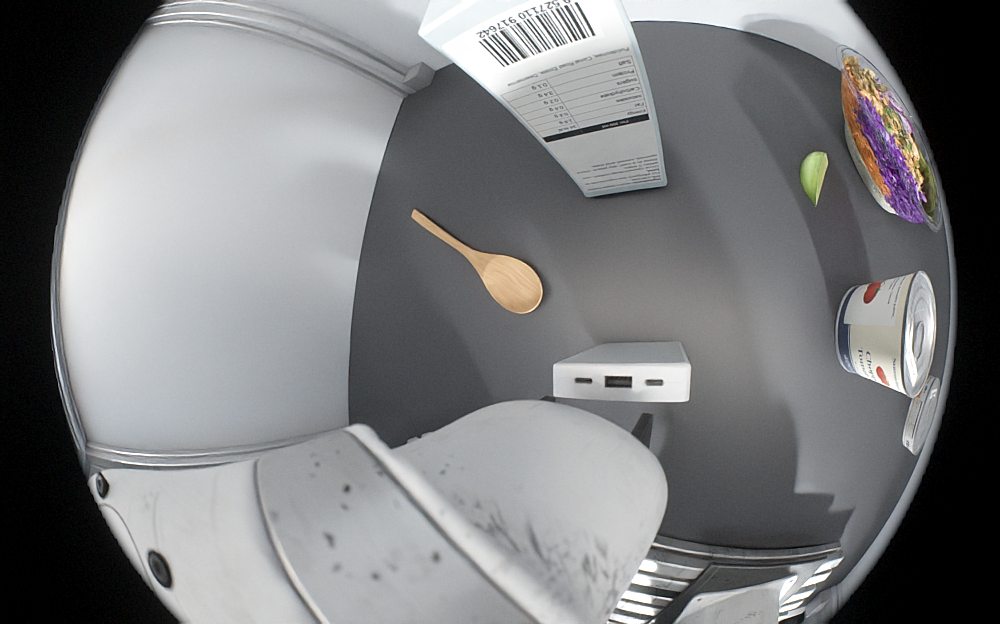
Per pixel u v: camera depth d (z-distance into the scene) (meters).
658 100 0.198
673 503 0.178
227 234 0.246
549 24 0.065
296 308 0.364
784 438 0.129
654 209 0.208
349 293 0.444
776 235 0.147
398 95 0.413
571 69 0.088
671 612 0.109
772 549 0.096
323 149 0.340
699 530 0.157
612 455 0.054
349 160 0.385
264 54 0.181
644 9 0.170
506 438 0.059
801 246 0.132
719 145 0.170
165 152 0.112
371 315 0.418
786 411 0.133
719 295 0.177
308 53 0.243
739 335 0.166
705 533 0.152
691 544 0.153
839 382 0.099
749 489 0.139
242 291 0.281
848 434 0.078
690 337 0.190
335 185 0.377
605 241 0.232
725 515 0.146
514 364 0.276
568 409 0.072
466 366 0.308
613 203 0.228
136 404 0.097
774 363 0.146
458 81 0.346
